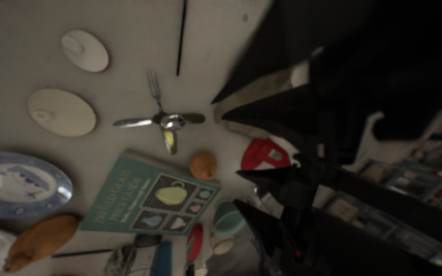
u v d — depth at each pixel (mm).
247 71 56
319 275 61
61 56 151
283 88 282
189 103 224
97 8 146
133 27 162
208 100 234
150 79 190
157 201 252
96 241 269
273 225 153
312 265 92
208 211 360
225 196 360
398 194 203
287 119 65
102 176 221
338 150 78
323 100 61
